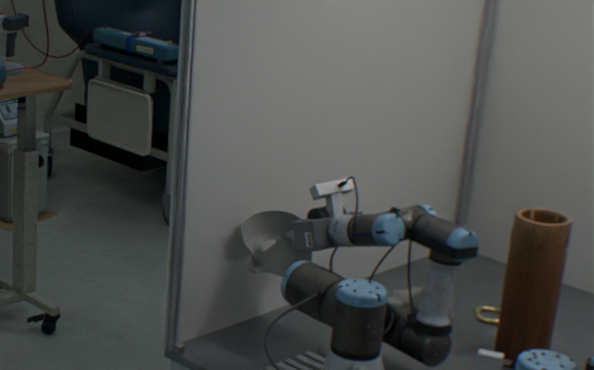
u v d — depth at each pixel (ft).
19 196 14.264
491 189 10.113
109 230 17.679
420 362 8.011
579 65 9.323
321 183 8.229
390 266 9.965
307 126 8.809
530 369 6.504
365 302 7.321
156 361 13.838
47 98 22.056
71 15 18.499
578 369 8.377
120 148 18.730
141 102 17.543
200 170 8.236
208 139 8.200
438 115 9.793
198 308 8.619
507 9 9.685
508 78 9.797
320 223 8.217
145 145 17.660
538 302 8.151
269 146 8.610
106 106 18.136
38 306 14.461
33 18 21.373
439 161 9.984
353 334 7.401
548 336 8.273
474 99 10.005
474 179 10.216
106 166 20.482
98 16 18.685
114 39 17.809
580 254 9.623
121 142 18.042
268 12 8.220
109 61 17.953
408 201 9.867
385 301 7.388
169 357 8.487
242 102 8.308
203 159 8.224
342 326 7.431
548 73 9.528
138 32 17.626
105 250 16.949
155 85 17.724
